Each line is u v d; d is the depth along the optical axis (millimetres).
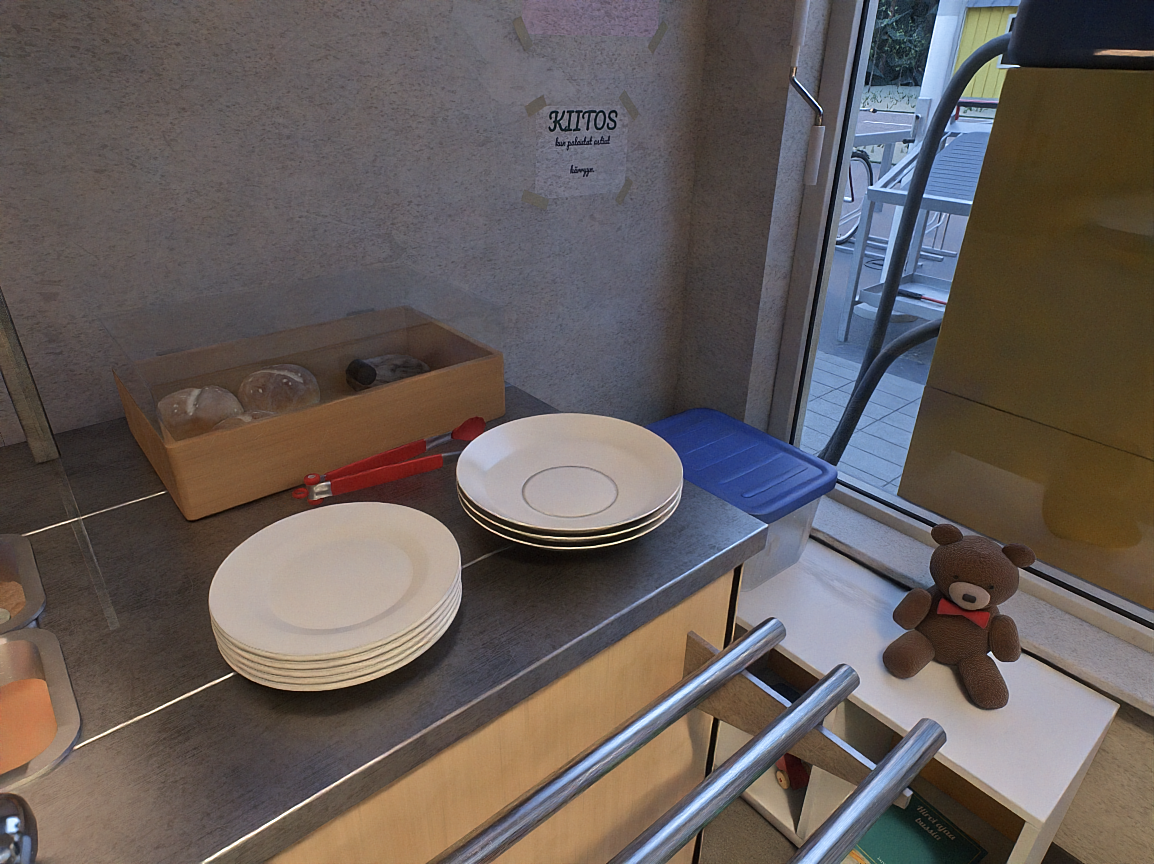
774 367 1565
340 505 657
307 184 991
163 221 895
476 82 1097
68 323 869
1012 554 1054
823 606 1292
